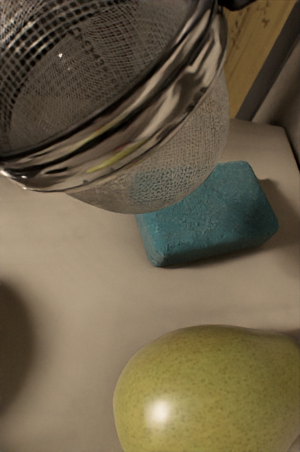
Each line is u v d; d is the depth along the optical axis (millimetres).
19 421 149
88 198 91
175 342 130
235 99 633
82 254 203
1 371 160
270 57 345
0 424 146
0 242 196
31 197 215
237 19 627
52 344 173
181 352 123
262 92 363
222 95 85
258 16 538
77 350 174
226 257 222
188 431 103
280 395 111
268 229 209
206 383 110
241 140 283
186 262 214
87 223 214
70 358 171
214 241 196
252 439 102
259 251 230
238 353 120
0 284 183
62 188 73
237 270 219
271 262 227
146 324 189
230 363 116
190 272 212
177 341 130
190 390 110
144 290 200
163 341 135
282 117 328
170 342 131
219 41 65
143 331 187
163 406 109
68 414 156
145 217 198
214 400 106
